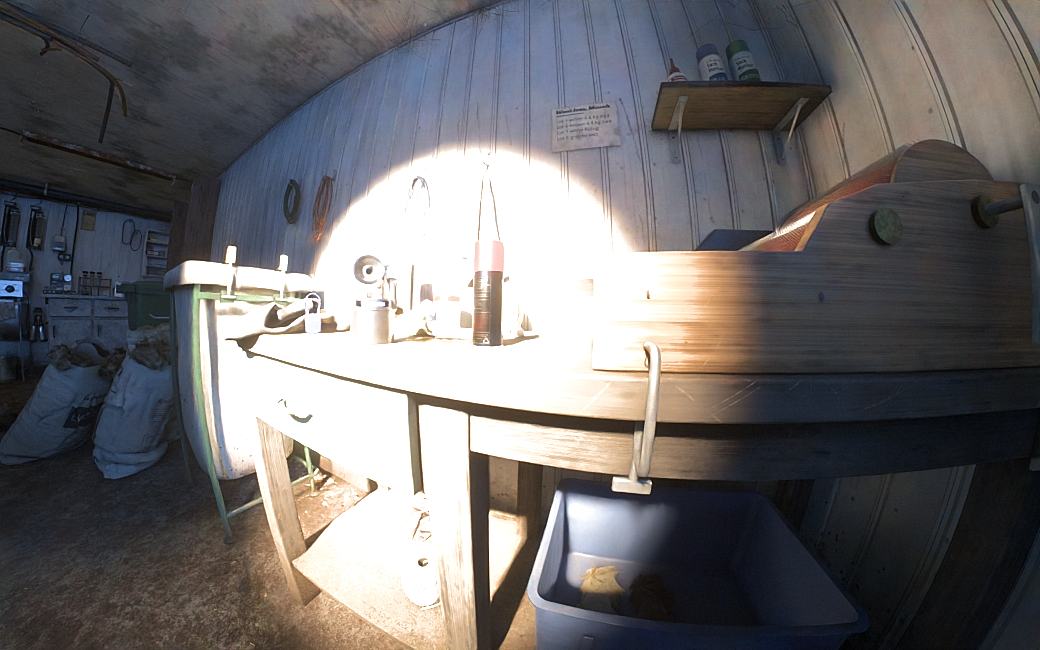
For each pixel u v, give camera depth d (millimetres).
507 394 214
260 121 1317
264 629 342
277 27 742
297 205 1141
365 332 323
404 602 410
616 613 359
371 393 283
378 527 629
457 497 264
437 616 388
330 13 753
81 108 614
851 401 124
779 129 504
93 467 540
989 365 81
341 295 1026
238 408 686
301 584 446
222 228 1671
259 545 577
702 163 600
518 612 410
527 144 762
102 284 1680
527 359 261
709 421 163
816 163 461
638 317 197
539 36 753
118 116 805
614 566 517
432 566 444
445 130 870
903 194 115
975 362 88
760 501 430
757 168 548
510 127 786
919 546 165
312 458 1138
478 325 343
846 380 127
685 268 185
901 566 179
